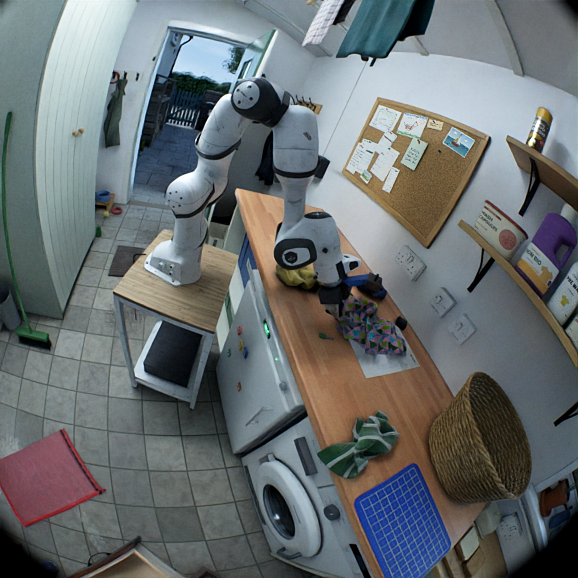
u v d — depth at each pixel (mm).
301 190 648
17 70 294
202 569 404
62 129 743
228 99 528
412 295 978
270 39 1160
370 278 635
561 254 395
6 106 360
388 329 807
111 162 2053
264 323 817
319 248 620
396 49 1004
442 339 805
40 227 778
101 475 625
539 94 362
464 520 261
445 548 191
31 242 790
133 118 1852
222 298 867
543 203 455
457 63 684
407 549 217
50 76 442
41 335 900
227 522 700
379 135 1195
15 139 481
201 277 906
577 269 282
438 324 836
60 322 1125
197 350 1257
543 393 363
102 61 822
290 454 634
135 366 1098
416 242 986
